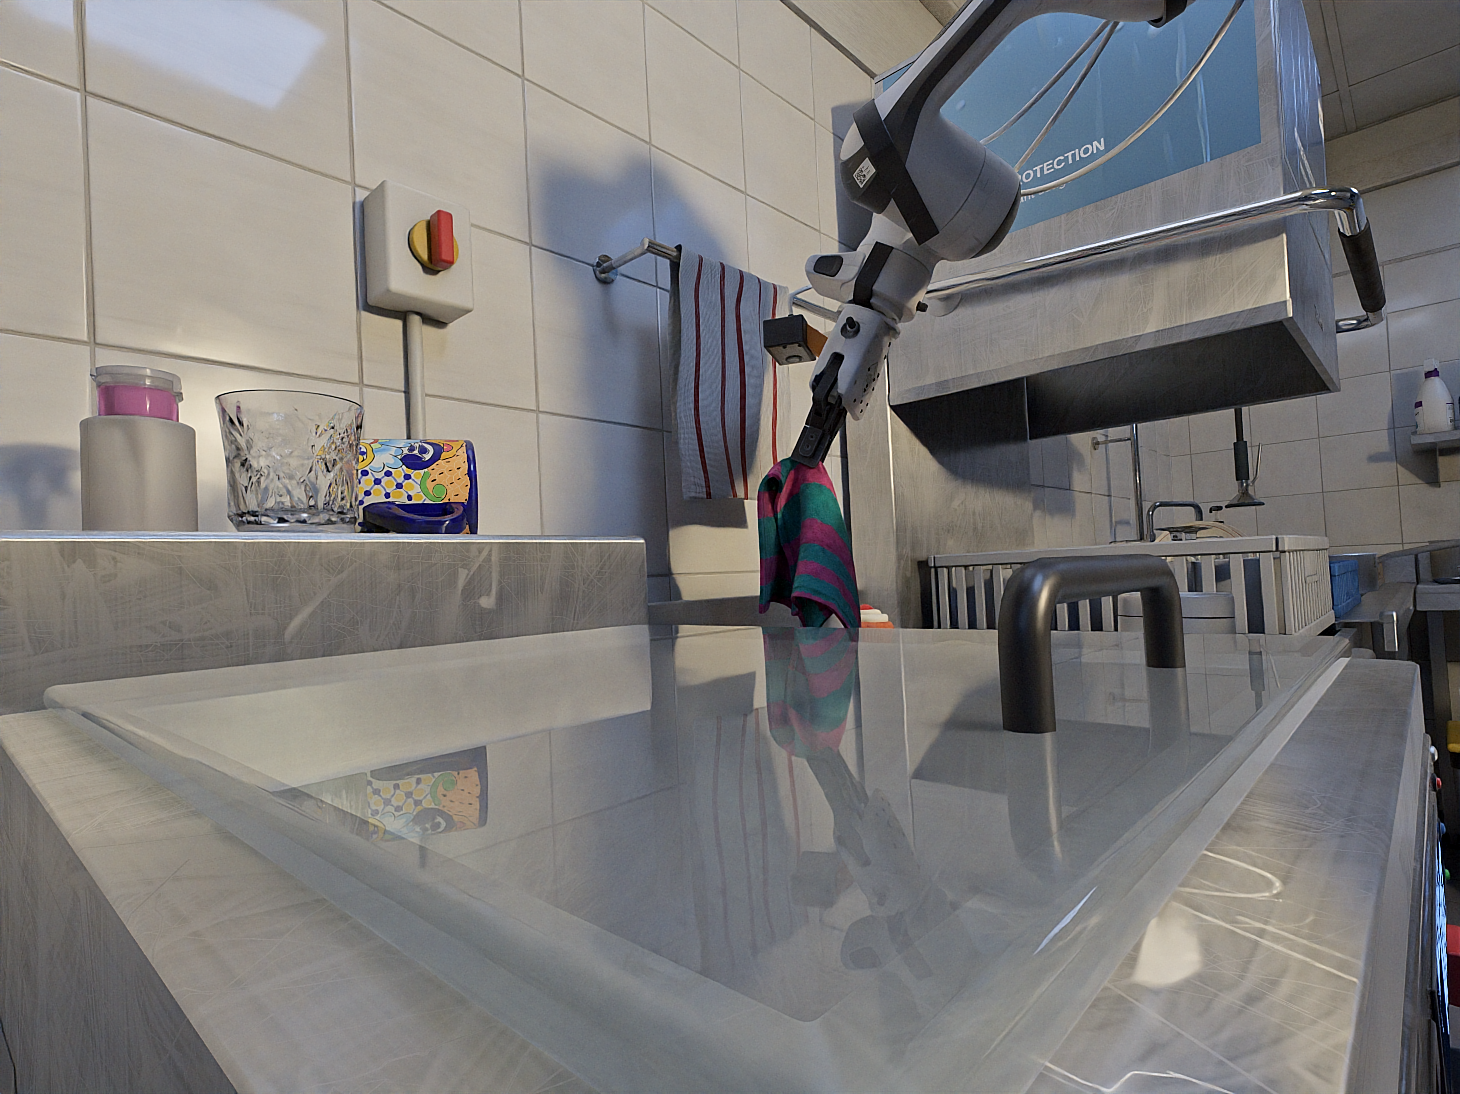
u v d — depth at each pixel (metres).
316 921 0.116
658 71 1.081
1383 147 2.691
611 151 1.007
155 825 0.171
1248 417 2.957
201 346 0.656
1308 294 1.060
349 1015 0.090
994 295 1.158
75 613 0.388
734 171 1.191
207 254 0.664
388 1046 0.083
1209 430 3.045
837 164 1.410
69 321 0.595
